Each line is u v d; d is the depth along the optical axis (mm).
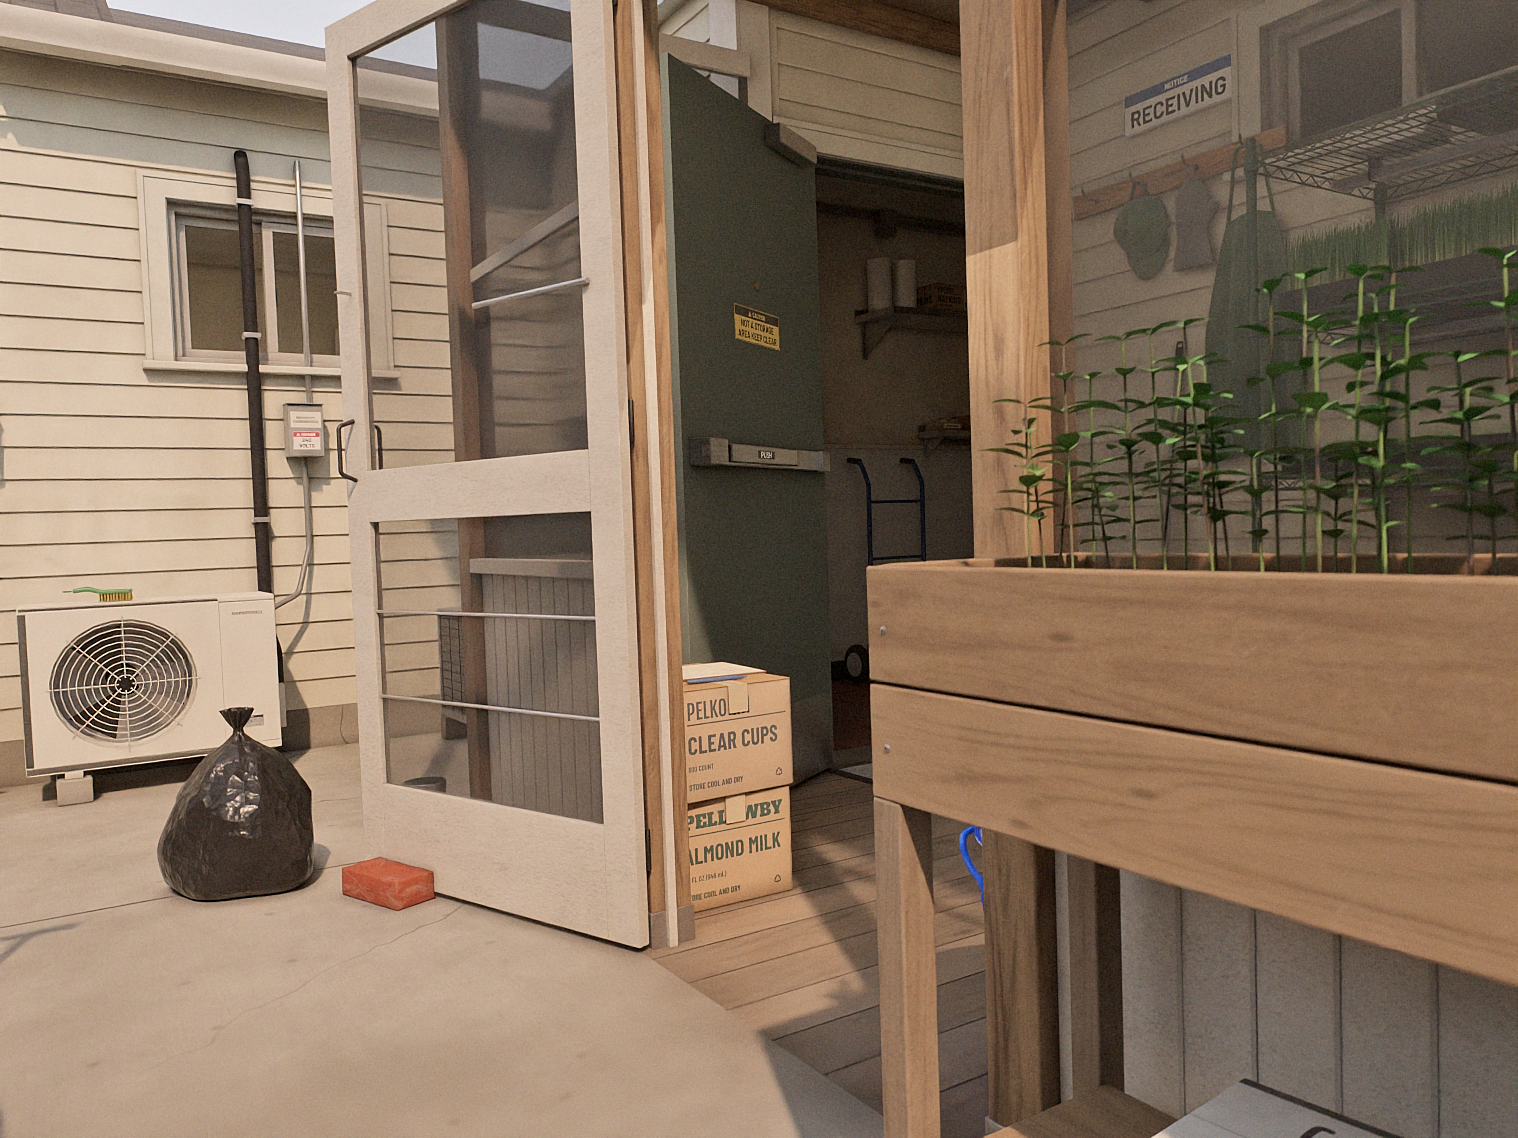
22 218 3919
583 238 2152
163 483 4164
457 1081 1691
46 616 3594
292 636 4410
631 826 2157
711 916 2369
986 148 1324
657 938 2197
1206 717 751
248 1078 1723
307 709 4439
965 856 1683
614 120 2114
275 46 6142
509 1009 1940
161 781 3922
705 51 3429
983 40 1320
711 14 3672
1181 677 766
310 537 4396
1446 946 627
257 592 4106
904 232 6062
